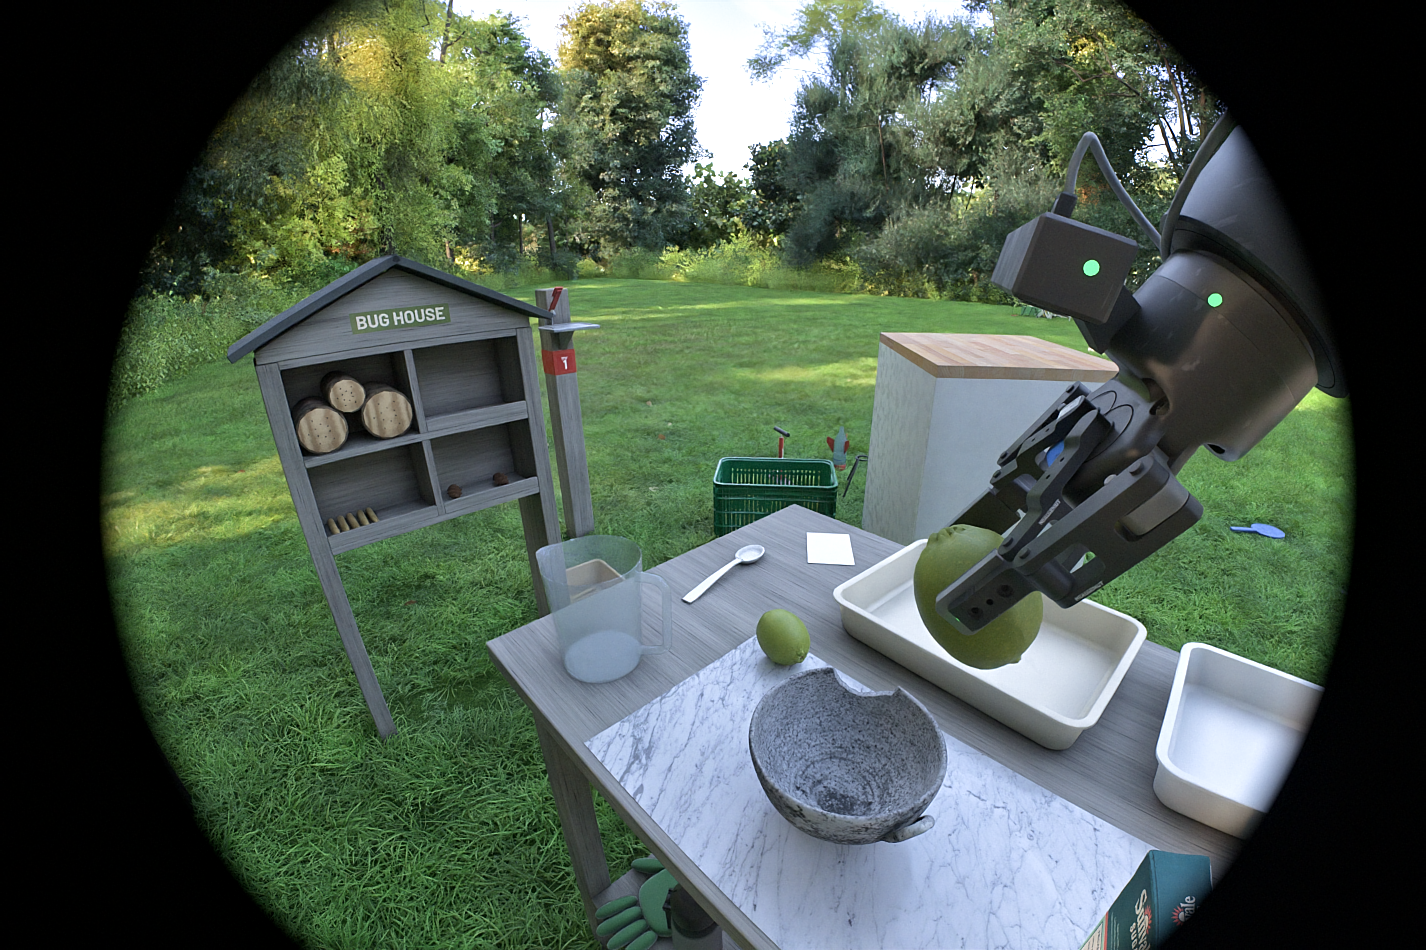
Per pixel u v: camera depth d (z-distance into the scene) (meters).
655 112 42.620
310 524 1.152
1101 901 0.368
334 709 1.504
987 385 1.568
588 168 44.413
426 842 1.142
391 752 1.383
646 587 0.806
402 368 1.247
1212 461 3.356
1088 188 16.027
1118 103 13.169
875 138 18.656
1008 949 0.346
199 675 1.573
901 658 0.634
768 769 0.455
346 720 1.477
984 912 0.375
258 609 1.929
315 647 1.767
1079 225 0.146
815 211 19.126
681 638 0.696
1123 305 0.188
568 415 2.307
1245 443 0.173
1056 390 1.563
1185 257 0.175
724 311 13.248
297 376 1.185
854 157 18.977
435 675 1.689
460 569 2.275
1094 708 0.495
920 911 0.380
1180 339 0.170
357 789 1.246
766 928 0.374
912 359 1.802
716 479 2.446
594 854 0.844
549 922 0.990
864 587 0.731
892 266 18.223
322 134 14.495
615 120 45.106
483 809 1.235
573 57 42.114
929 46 16.327
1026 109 15.343
